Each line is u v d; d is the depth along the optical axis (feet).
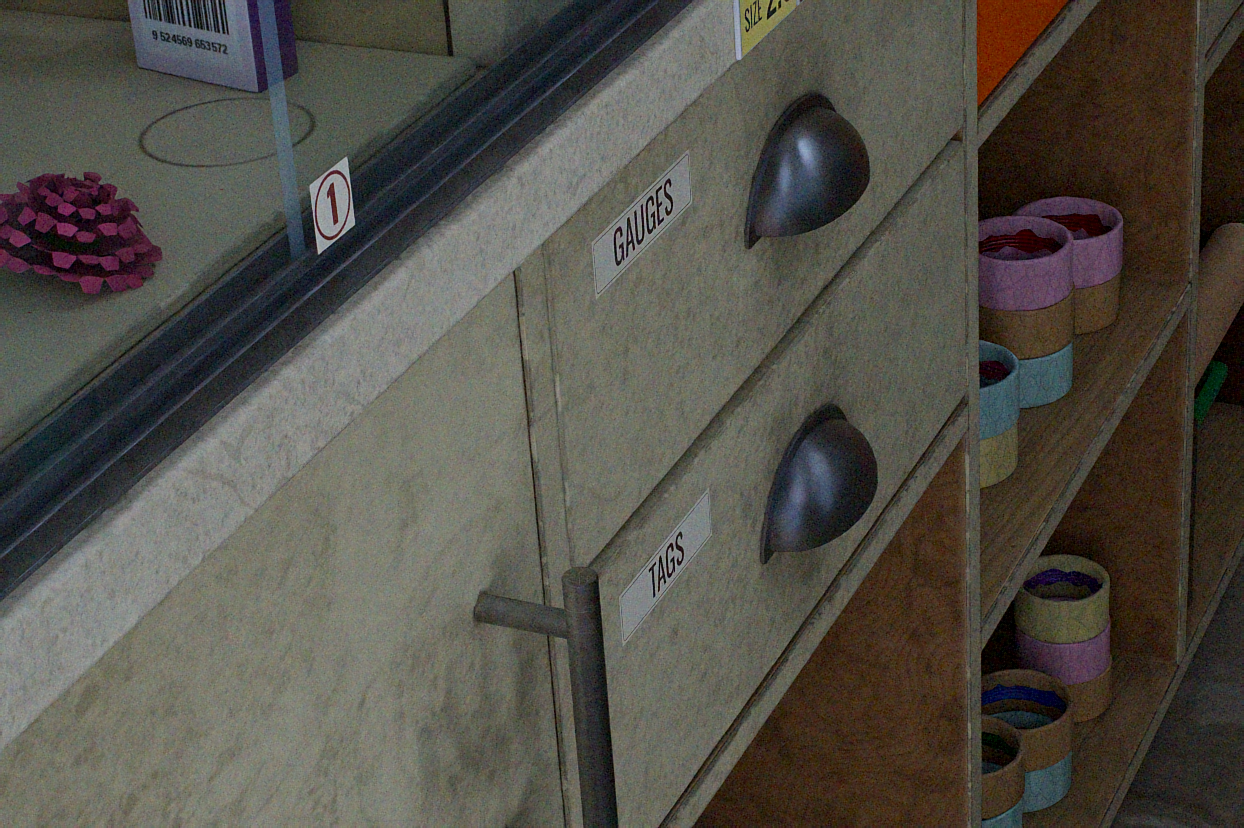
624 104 2.919
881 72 4.044
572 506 3.279
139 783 2.508
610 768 3.120
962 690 4.955
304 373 2.399
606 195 3.239
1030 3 4.673
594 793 3.125
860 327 4.122
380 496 2.845
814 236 3.889
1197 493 7.228
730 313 3.644
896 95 4.119
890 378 4.284
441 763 3.061
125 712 2.471
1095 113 5.994
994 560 5.146
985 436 5.317
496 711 3.171
